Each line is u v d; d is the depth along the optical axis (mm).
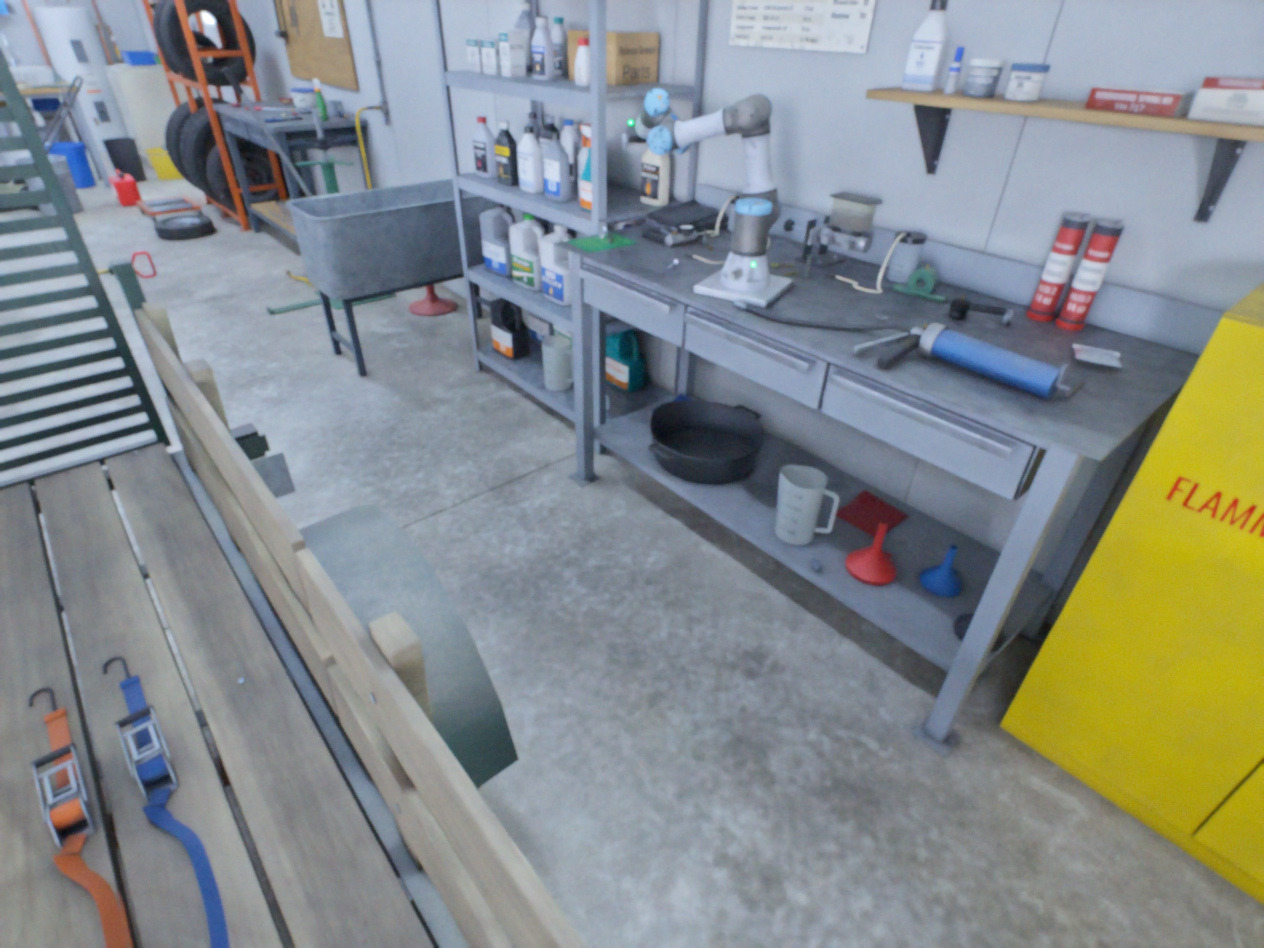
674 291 1792
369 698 847
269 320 3896
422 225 3158
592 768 1635
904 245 1926
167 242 5113
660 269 1940
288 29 4769
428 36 3468
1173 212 1471
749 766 1646
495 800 1565
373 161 4524
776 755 1671
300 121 4223
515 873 592
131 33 8170
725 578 2188
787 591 2144
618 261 1995
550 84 2282
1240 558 1202
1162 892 1423
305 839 997
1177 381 1395
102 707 1177
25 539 1538
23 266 4607
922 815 1552
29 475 1761
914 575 1922
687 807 1559
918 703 1804
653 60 2353
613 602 2092
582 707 1777
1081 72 1505
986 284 1794
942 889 1422
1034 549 1335
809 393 1626
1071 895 1416
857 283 1849
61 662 1255
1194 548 1251
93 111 7851
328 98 4718
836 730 1732
